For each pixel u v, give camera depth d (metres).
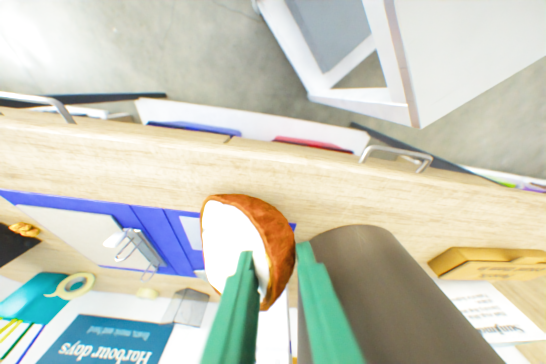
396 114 0.214
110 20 0.637
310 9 0.463
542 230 0.198
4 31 0.655
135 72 0.761
